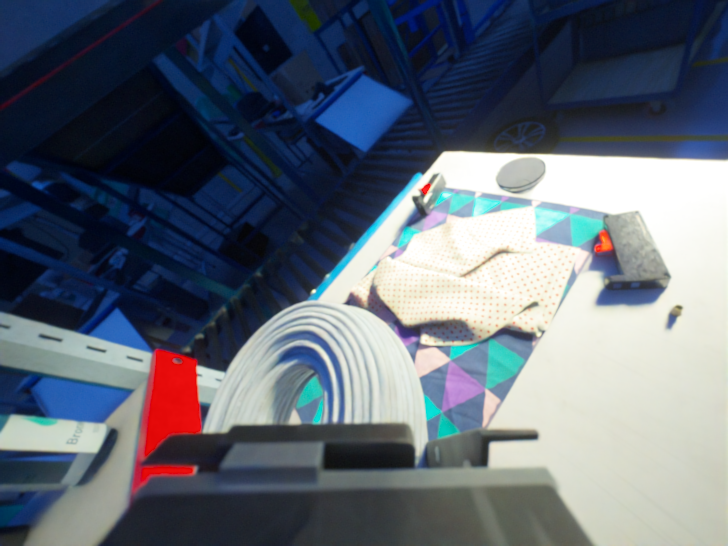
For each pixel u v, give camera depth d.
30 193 1.065
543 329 0.339
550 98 1.796
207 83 1.296
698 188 0.353
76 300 2.311
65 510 0.308
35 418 0.298
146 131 1.609
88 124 1.235
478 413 0.325
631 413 0.261
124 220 2.356
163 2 0.789
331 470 0.067
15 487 0.272
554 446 0.274
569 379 0.301
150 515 0.052
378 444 0.067
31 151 1.129
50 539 0.290
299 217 3.019
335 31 5.843
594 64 1.776
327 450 0.067
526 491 0.060
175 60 1.205
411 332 0.442
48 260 1.488
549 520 0.054
